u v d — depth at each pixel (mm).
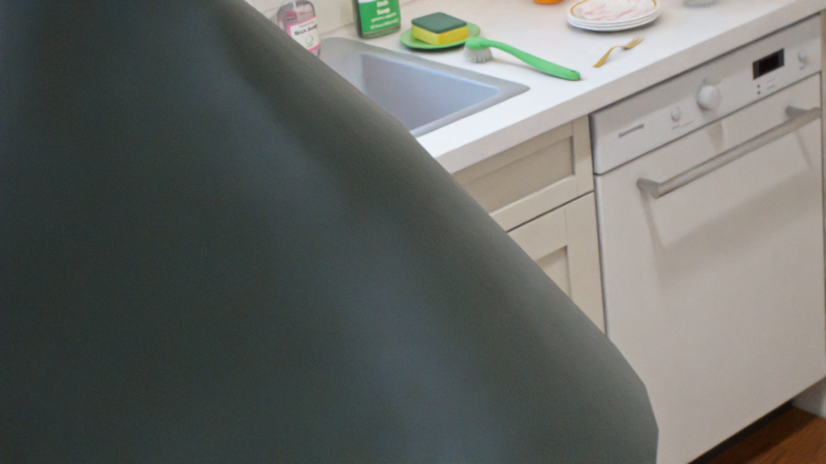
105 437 378
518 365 424
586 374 448
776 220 3352
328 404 388
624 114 2992
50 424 379
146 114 397
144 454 377
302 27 3140
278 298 390
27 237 389
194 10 412
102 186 391
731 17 3145
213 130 400
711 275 3261
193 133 398
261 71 415
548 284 471
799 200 3385
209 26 413
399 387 397
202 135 399
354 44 3232
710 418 3364
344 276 400
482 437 405
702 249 3225
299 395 386
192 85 403
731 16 3150
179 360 382
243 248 391
